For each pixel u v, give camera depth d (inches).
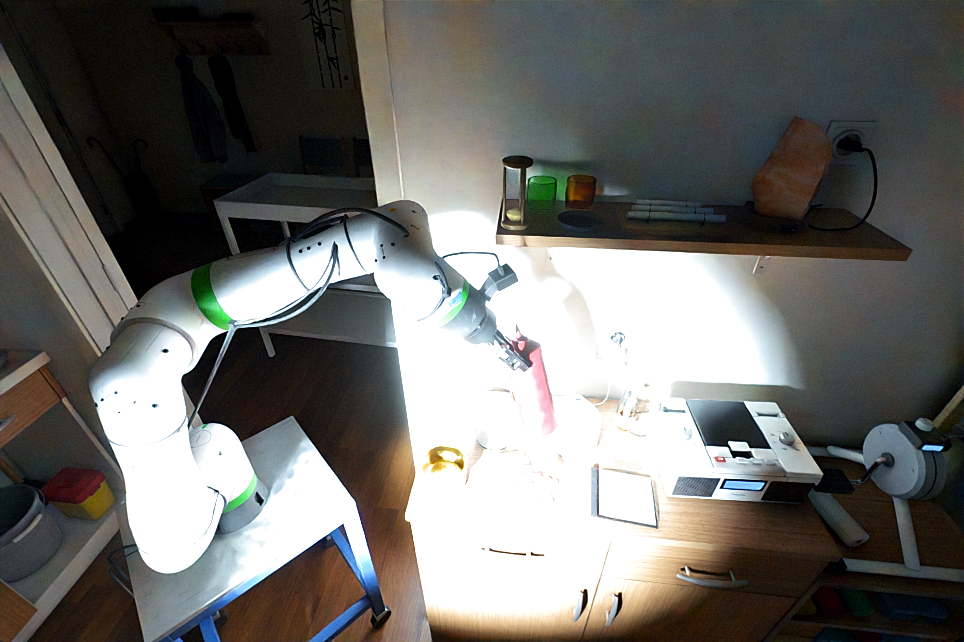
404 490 76.24
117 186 169.38
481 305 28.93
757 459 36.86
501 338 31.61
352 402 93.95
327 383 98.94
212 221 168.23
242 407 92.94
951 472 48.32
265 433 51.41
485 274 42.85
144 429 25.38
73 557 62.54
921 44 29.41
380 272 25.18
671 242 30.85
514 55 32.22
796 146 29.29
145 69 152.16
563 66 32.29
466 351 48.59
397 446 84.14
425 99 34.54
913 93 30.98
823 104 31.92
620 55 31.54
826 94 31.56
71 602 61.82
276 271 29.21
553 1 30.18
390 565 65.74
